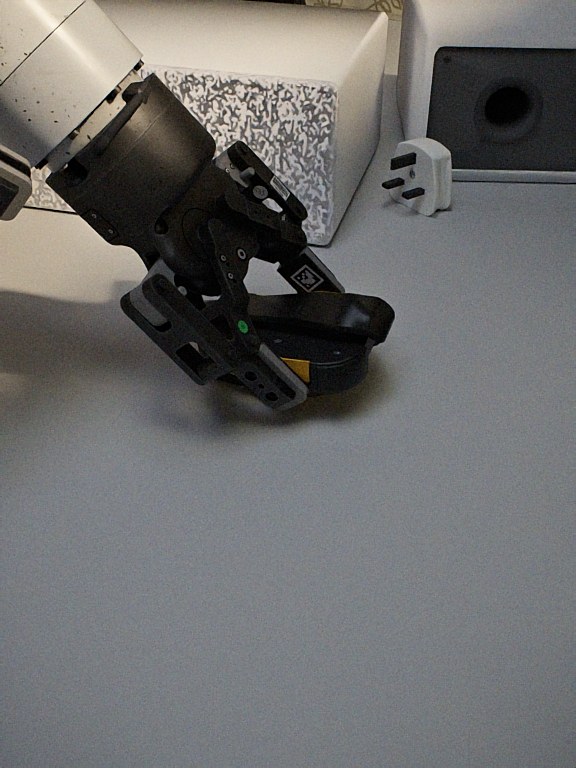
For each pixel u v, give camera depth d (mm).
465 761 327
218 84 596
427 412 493
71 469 452
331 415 490
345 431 479
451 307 583
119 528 420
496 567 403
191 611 381
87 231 664
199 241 448
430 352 540
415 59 735
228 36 665
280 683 353
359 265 627
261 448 467
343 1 1177
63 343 544
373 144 762
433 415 491
